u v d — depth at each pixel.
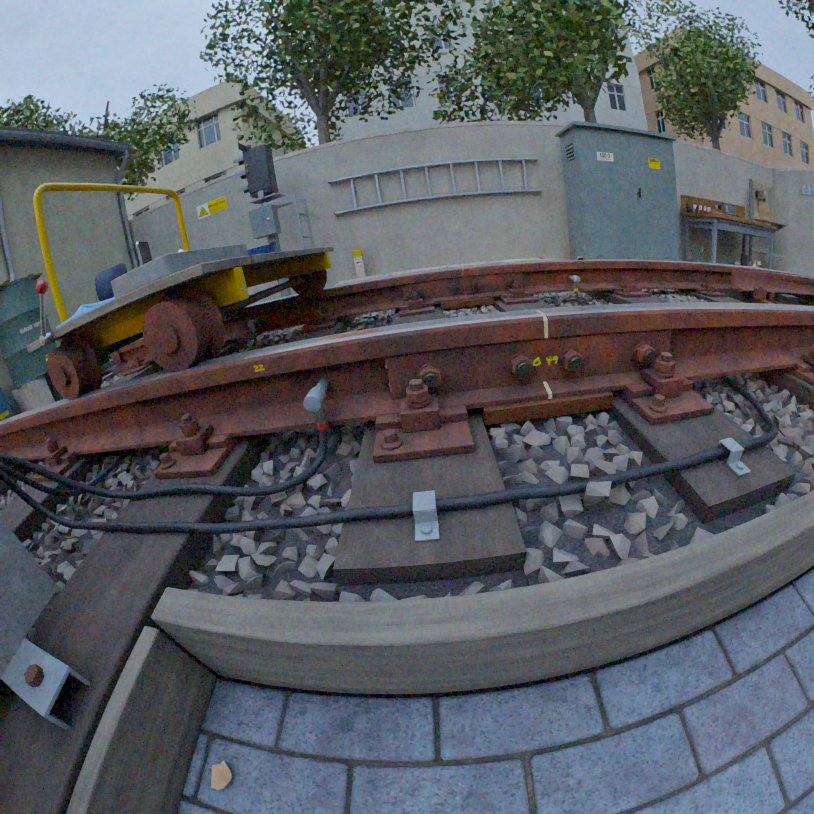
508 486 0.484
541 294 1.808
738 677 0.225
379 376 0.636
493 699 0.319
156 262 0.528
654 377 0.536
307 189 3.318
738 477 0.343
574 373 0.601
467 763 0.253
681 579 0.246
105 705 0.189
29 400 1.842
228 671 0.343
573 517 0.406
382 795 0.224
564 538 0.380
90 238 2.739
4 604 0.182
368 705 0.330
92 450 0.678
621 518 0.383
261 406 0.670
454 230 3.549
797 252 2.673
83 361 0.642
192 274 0.521
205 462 0.577
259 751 0.267
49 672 0.166
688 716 0.216
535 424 0.619
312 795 0.221
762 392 0.593
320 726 0.305
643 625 0.268
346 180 3.282
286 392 0.654
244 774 0.235
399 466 0.520
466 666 0.288
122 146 2.663
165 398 0.663
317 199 3.379
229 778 0.222
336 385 0.646
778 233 2.929
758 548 0.234
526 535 0.386
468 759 0.258
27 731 0.111
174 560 0.386
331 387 0.648
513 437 0.565
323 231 3.560
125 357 1.724
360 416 0.615
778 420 0.462
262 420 0.648
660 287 1.445
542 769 0.226
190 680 0.306
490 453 0.514
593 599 0.261
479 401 0.599
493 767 0.241
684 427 0.472
